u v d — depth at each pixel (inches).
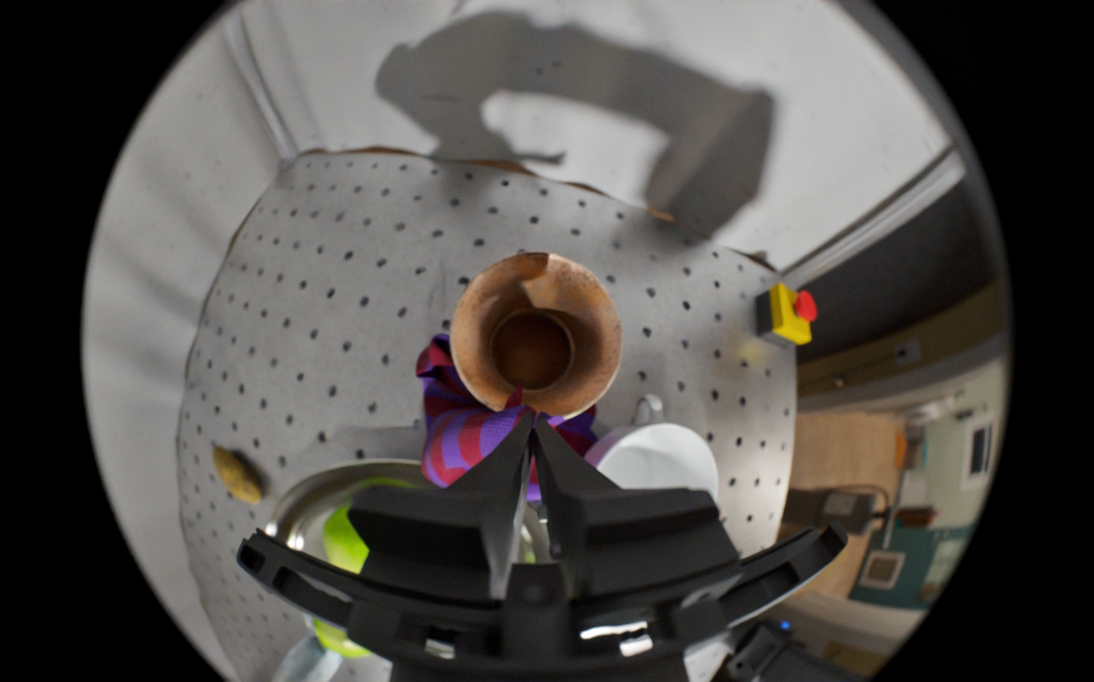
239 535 6.10
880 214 6.95
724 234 13.81
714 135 8.98
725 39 4.58
